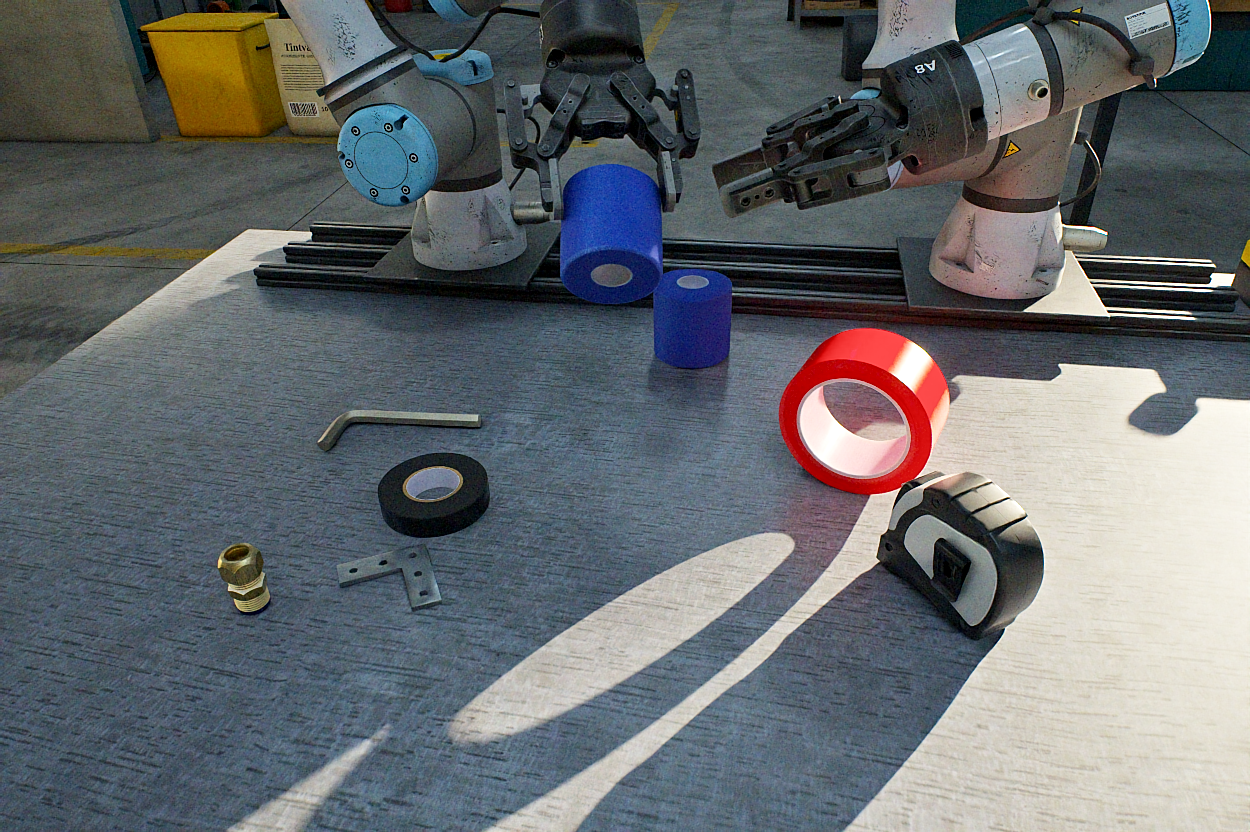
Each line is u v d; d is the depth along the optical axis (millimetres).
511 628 560
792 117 645
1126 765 466
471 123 873
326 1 756
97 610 583
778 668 527
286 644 554
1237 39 4802
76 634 566
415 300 967
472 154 922
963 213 876
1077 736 482
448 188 937
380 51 781
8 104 4668
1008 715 495
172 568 615
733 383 802
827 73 5582
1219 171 3823
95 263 3308
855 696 508
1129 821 440
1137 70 541
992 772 465
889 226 3398
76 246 3456
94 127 4669
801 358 837
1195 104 4735
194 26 4421
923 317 884
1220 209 3451
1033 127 794
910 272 929
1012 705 500
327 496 679
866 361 606
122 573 612
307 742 492
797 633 549
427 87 814
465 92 879
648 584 589
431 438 741
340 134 791
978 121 564
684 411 765
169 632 565
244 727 502
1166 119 4512
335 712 509
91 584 604
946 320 880
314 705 514
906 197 3661
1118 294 902
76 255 3379
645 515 649
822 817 446
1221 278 957
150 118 4649
